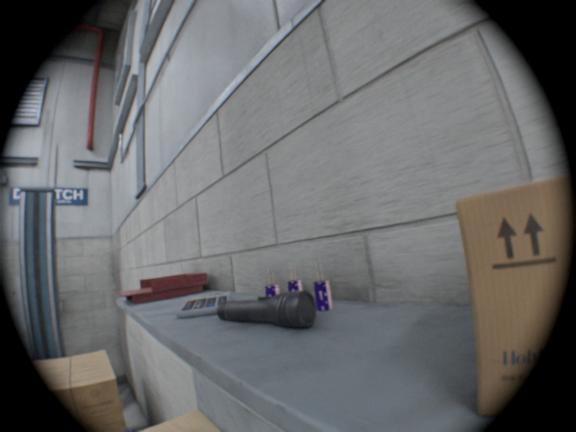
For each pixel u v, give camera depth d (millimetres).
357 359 199
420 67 329
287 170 546
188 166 998
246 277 678
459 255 301
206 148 865
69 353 2706
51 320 2105
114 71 3636
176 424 839
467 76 284
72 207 3044
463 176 296
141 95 1711
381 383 157
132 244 2029
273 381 181
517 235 96
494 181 270
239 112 696
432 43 313
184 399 1142
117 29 3723
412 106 342
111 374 1435
